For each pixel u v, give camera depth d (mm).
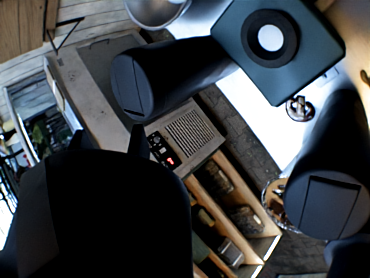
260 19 173
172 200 63
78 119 1034
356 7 162
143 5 342
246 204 1601
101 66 1278
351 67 205
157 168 69
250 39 191
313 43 158
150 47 198
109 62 1323
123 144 1109
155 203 58
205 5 307
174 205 63
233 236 1350
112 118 1143
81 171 58
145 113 205
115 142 1091
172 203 63
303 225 134
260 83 216
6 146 1001
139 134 90
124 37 1495
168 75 195
